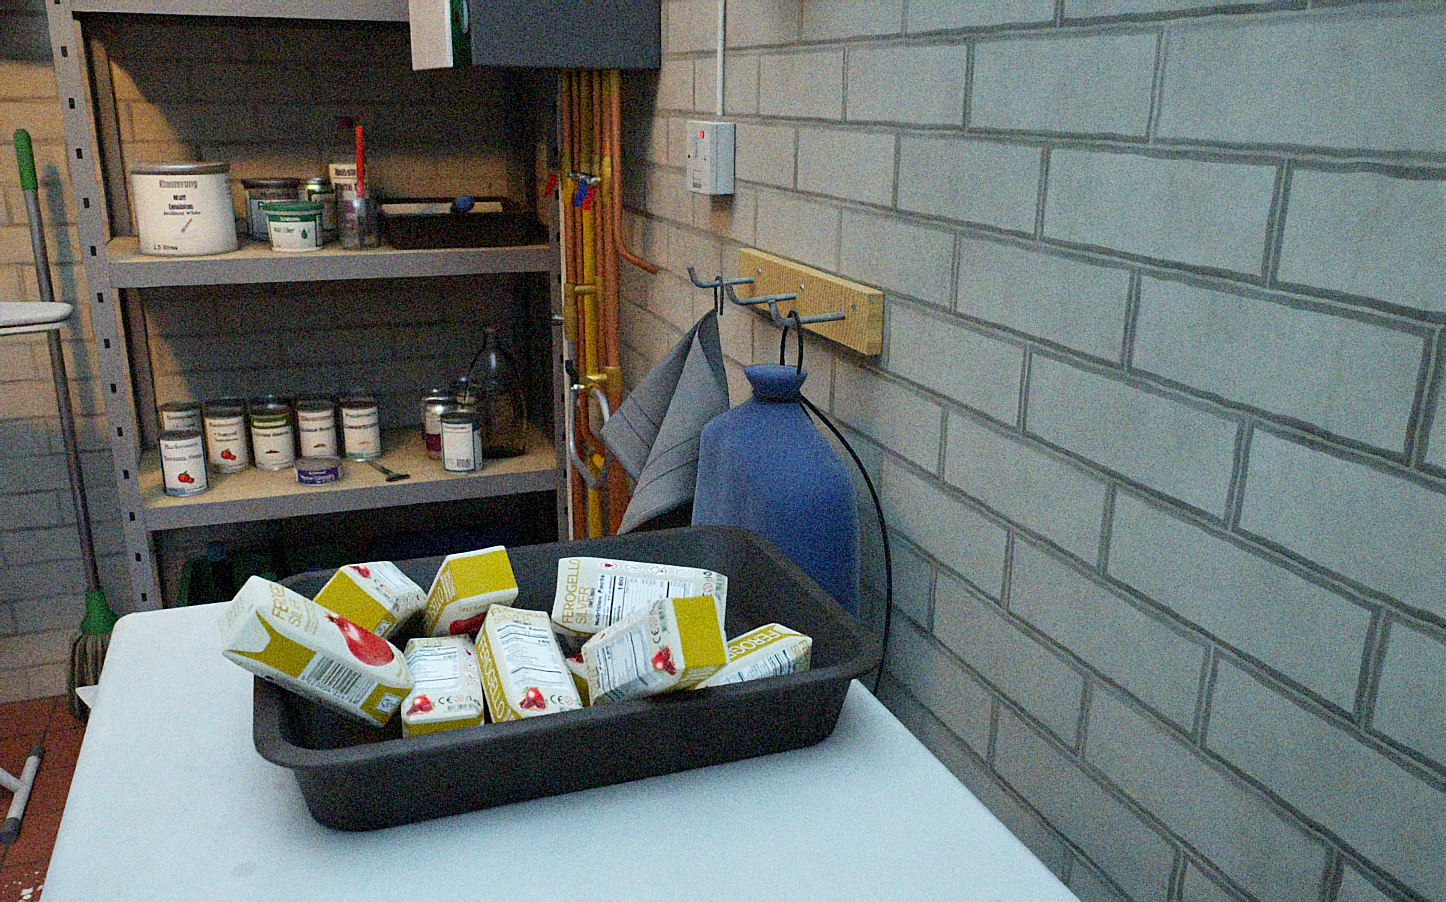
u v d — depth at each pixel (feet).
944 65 3.218
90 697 6.306
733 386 4.983
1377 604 2.072
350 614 2.324
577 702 2.236
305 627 2.117
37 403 7.608
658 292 5.850
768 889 1.928
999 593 3.207
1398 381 1.991
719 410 4.328
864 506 3.928
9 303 6.419
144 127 7.377
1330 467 2.139
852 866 1.989
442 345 8.413
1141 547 2.644
